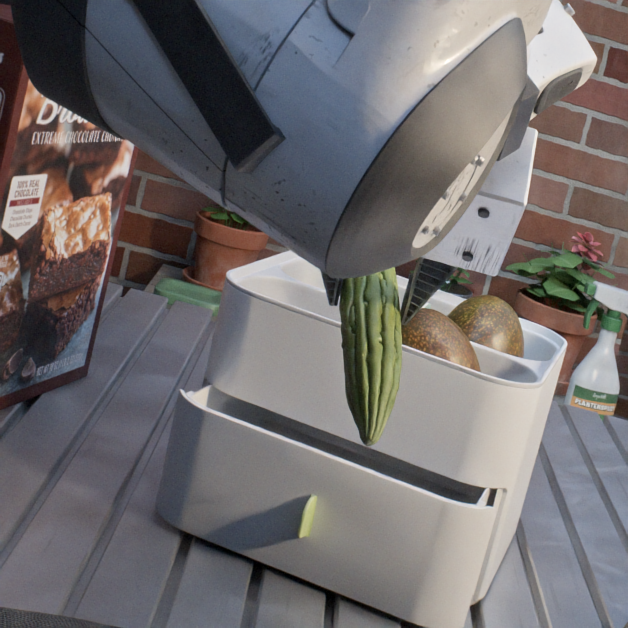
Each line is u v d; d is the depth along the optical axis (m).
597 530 1.071
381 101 0.398
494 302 0.972
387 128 0.397
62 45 0.416
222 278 2.033
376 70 0.400
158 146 0.425
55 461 0.889
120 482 0.885
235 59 0.401
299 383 0.853
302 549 0.814
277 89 0.399
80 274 1.010
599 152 2.250
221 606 0.758
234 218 2.041
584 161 2.248
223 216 2.035
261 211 0.418
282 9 0.406
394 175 0.399
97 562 0.791
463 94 0.414
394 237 0.415
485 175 0.471
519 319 1.029
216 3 0.405
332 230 0.405
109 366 1.111
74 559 0.761
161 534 0.827
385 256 0.423
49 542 0.772
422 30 0.406
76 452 0.914
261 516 0.819
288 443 0.812
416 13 0.406
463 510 0.793
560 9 0.592
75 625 0.651
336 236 0.406
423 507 0.795
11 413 0.949
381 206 0.402
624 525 1.103
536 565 0.960
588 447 1.298
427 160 0.404
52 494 0.836
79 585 0.757
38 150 0.902
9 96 0.858
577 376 1.890
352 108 0.396
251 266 0.934
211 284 2.036
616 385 1.900
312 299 0.948
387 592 0.803
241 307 0.861
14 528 0.788
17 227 0.901
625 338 3.745
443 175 0.410
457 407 0.830
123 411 1.017
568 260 2.070
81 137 0.955
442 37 0.410
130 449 0.947
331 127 0.396
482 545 0.807
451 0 0.411
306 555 0.813
